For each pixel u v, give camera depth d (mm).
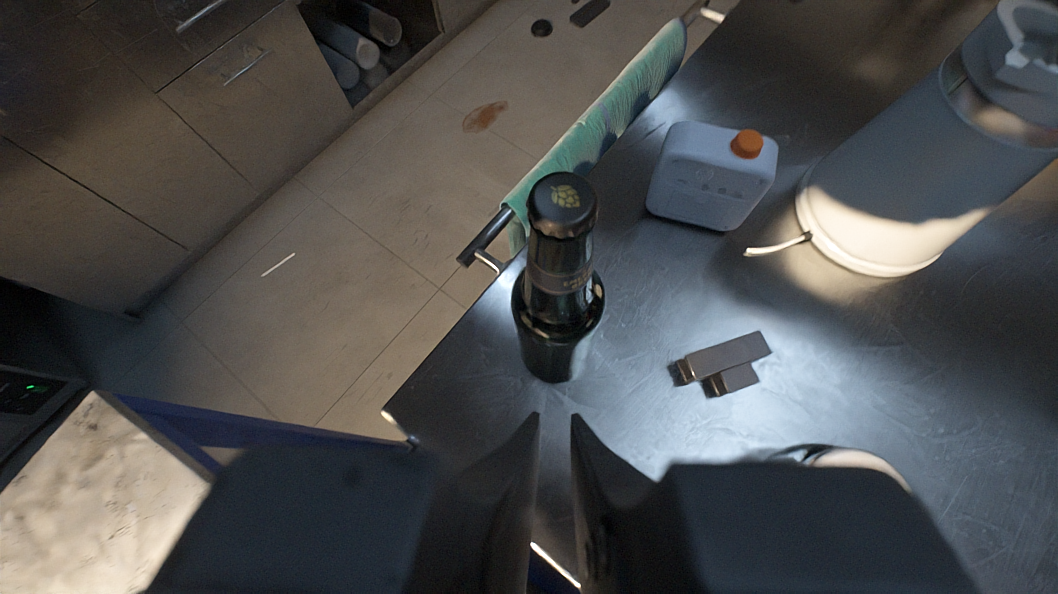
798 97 474
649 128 464
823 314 380
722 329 378
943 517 318
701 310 386
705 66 495
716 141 337
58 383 1165
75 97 914
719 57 500
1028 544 309
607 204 430
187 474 330
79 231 1062
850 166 355
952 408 347
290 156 1430
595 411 356
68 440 342
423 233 1443
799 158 443
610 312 388
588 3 1815
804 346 370
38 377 1114
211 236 1422
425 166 1546
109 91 956
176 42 1004
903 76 481
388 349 1297
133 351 1322
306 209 1495
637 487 77
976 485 325
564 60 1719
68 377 1186
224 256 1436
